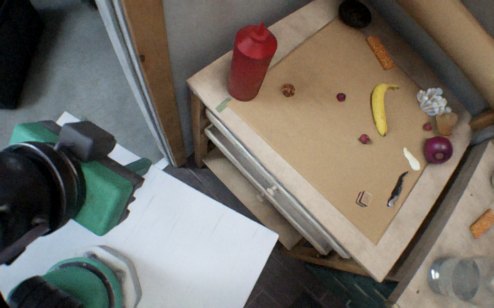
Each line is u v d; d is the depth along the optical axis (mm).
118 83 1482
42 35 1418
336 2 859
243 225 582
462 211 773
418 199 738
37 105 1318
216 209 576
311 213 651
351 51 814
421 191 748
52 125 222
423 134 805
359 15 811
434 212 841
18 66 1254
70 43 1458
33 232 131
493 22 668
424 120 821
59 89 1376
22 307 235
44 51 1400
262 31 482
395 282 729
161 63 578
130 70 573
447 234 736
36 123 205
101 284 381
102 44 1513
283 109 699
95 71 1461
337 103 748
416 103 831
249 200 1320
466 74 599
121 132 1419
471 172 842
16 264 433
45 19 1447
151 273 507
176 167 1454
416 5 568
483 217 774
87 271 381
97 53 1491
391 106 798
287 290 1433
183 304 507
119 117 1436
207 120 902
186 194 568
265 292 1403
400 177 728
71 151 198
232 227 575
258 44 494
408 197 731
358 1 831
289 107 705
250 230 583
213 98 657
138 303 482
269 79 712
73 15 1506
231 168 1338
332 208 663
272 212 1334
